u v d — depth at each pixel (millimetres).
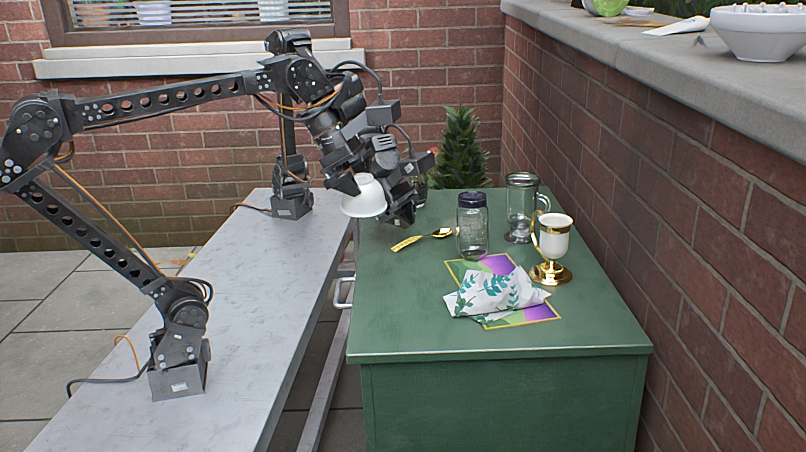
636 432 1054
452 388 1011
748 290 750
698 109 812
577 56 1431
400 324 1038
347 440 1596
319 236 1725
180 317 1051
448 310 1074
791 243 664
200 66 2363
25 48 2370
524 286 1055
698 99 808
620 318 1034
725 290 804
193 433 1018
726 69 809
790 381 674
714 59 883
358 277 1195
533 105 1919
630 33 1184
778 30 795
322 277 1502
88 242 962
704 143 846
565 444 1063
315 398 1543
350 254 2598
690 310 905
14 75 2411
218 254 1639
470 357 968
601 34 1199
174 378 1084
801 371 655
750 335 749
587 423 1045
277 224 1813
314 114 1049
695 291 887
